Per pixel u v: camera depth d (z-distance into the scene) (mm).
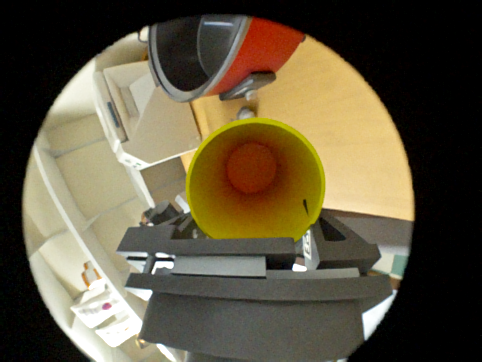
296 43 239
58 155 821
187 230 100
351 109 257
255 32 185
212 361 52
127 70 471
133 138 521
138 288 68
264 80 289
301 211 112
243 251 68
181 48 370
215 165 153
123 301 822
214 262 71
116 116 483
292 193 137
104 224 1023
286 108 352
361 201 314
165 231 86
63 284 916
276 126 85
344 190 333
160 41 334
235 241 72
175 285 65
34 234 799
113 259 1078
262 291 56
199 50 390
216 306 60
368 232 903
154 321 61
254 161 208
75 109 730
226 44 326
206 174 133
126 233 92
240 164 212
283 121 373
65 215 642
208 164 129
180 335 56
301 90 309
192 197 109
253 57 230
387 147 237
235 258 69
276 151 167
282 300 53
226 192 185
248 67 250
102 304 782
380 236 851
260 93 382
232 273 66
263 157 204
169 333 57
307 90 300
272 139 129
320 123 312
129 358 1174
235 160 211
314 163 89
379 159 257
